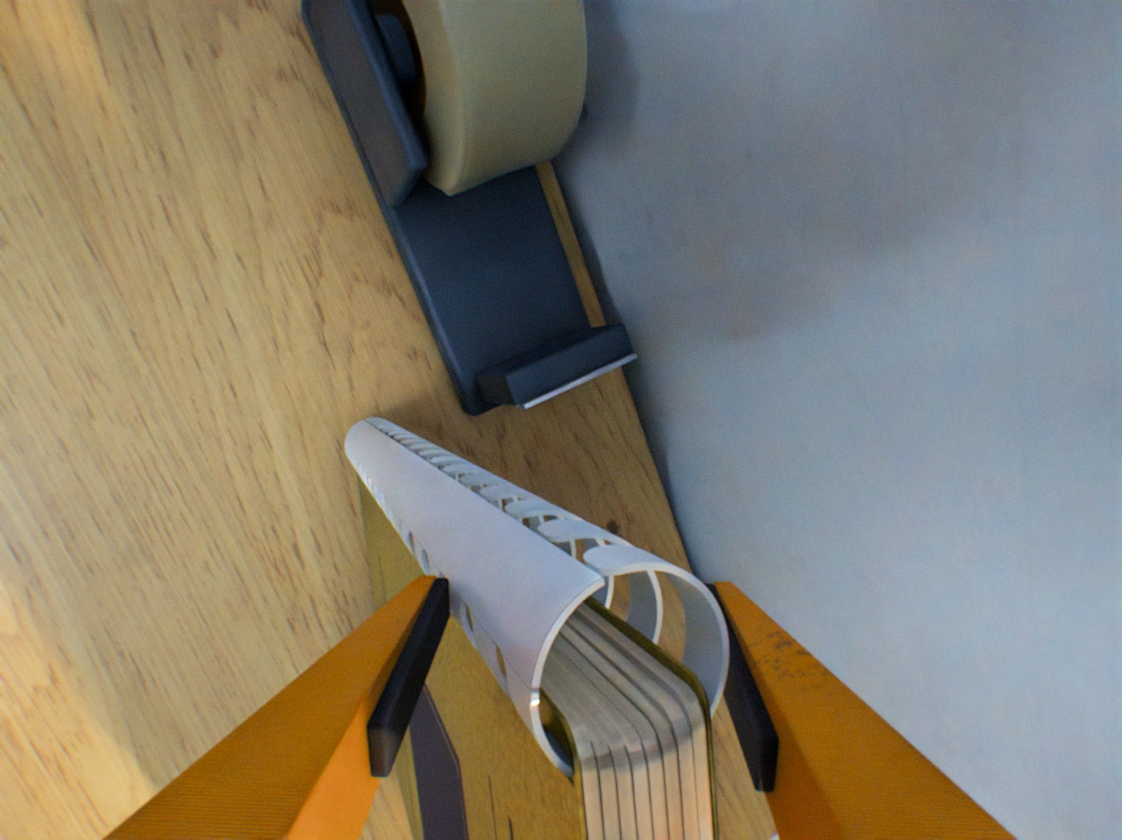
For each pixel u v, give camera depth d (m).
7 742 0.244
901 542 0.237
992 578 0.208
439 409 0.301
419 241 0.276
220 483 0.267
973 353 0.182
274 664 0.281
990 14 0.145
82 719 0.253
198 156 0.255
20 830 0.248
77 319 0.243
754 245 0.240
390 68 0.211
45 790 0.250
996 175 0.157
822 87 0.188
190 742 0.270
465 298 0.286
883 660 0.275
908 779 0.053
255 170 0.263
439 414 0.302
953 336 0.185
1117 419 0.156
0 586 0.240
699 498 0.360
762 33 0.199
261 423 0.271
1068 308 0.155
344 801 0.059
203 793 0.051
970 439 0.194
